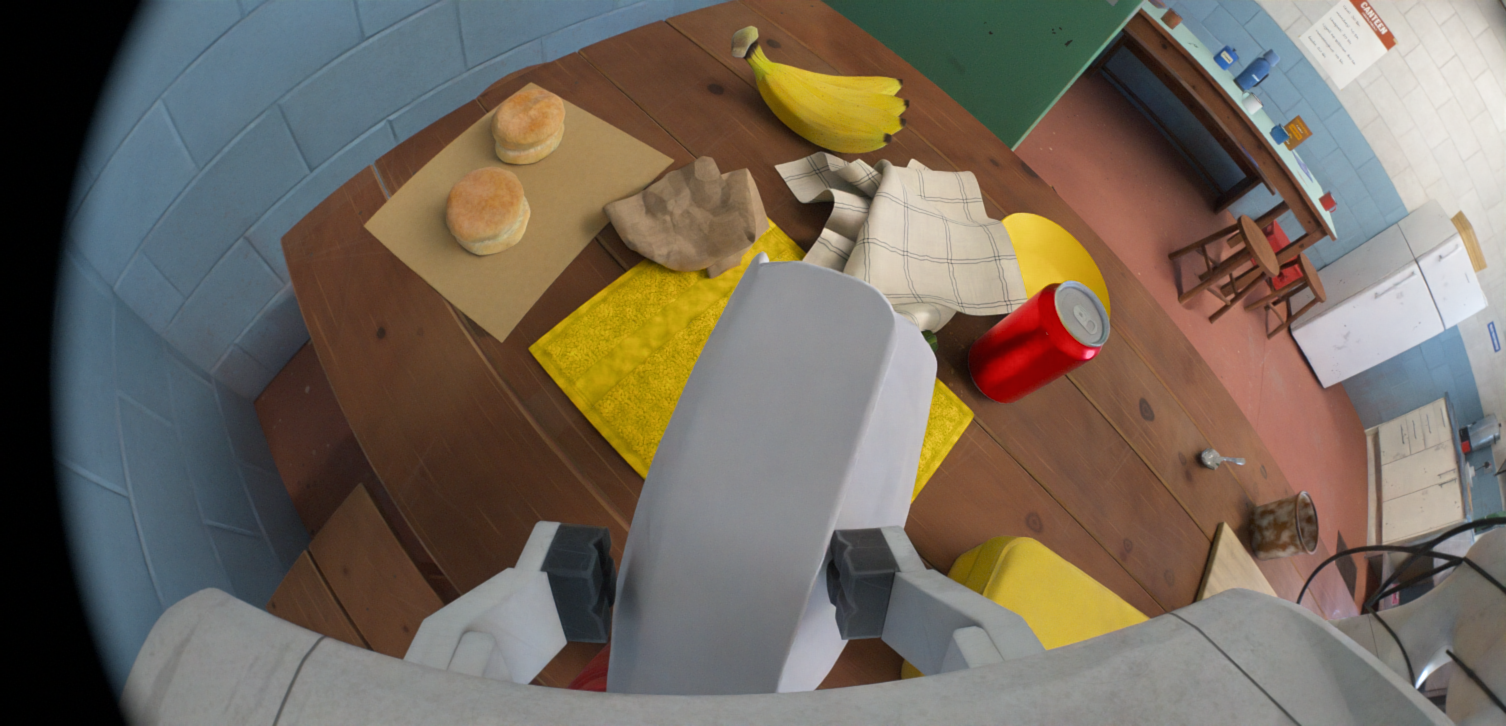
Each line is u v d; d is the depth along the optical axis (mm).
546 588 69
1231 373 2081
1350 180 2178
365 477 691
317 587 320
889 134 436
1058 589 311
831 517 75
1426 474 2158
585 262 341
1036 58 1047
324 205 244
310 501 597
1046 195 605
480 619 54
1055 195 614
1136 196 2297
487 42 682
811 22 569
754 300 85
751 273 89
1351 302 2192
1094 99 2622
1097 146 2337
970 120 606
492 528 252
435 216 294
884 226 416
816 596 104
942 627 81
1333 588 623
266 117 308
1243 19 2034
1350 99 1865
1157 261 2124
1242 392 2073
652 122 411
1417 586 2043
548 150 345
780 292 84
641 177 384
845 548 95
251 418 521
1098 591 325
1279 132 1726
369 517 394
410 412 248
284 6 208
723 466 81
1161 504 487
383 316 255
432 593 406
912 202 447
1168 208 2431
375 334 248
